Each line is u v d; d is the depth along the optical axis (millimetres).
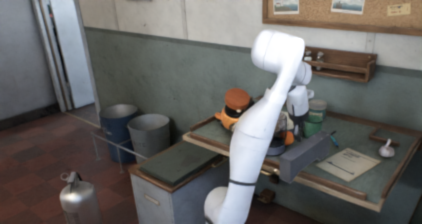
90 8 2861
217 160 1963
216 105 2328
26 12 3438
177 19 2273
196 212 1943
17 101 3574
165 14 2327
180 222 1850
